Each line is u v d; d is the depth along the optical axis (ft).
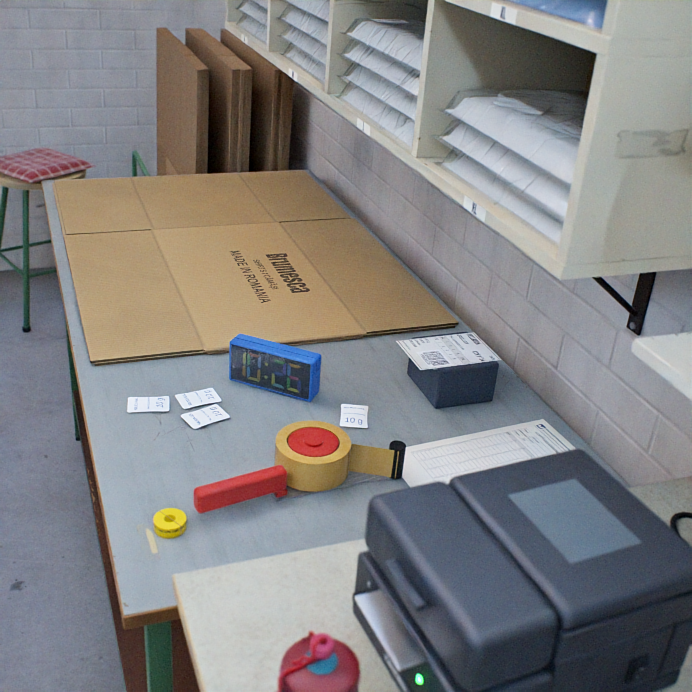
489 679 2.301
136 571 3.526
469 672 2.270
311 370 4.636
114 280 5.816
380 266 6.355
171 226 6.740
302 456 4.003
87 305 5.469
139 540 3.688
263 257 6.340
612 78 2.877
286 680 2.459
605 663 2.514
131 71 11.401
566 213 3.137
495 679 2.313
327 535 3.806
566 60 4.288
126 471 4.094
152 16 11.170
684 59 2.939
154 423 4.458
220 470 4.156
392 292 5.975
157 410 4.539
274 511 3.921
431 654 2.468
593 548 2.560
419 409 4.764
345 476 4.121
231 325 5.375
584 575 2.455
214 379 4.880
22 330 10.574
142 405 4.552
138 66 11.402
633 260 3.286
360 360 5.193
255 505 3.948
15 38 10.738
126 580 3.478
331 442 4.118
